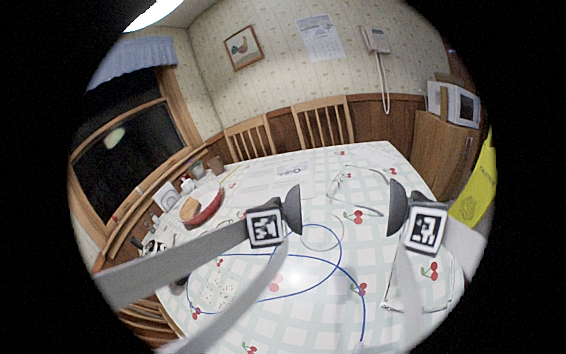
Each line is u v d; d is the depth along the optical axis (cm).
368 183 29.1
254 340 8.3
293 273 18.3
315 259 19.4
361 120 83.6
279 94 89.0
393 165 30.2
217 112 110.6
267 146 123.3
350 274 14.8
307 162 47.3
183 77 67.0
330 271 16.6
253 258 22.9
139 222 41.1
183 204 43.7
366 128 86.0
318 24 42.8
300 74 74.8
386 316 6.1
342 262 17.1
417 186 20.7
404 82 48.5
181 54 55.0
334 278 15.3
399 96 57.4
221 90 94.5
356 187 29.7
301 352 5.7
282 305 13.7
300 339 7.9
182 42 48.7
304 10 35.2
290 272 18.6
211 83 90.5
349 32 40.6
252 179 50.0
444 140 32.3
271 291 16.3
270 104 96.1
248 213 6.4
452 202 45.1
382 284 10.9
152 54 27.1
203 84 90.0
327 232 23.1
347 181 32.7
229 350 5.9
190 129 82.9
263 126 110.7
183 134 83.1
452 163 33.0
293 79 78.6
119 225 25.8
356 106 78.2
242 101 98.9
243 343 7.6
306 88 81.0
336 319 9.4
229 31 53.5
